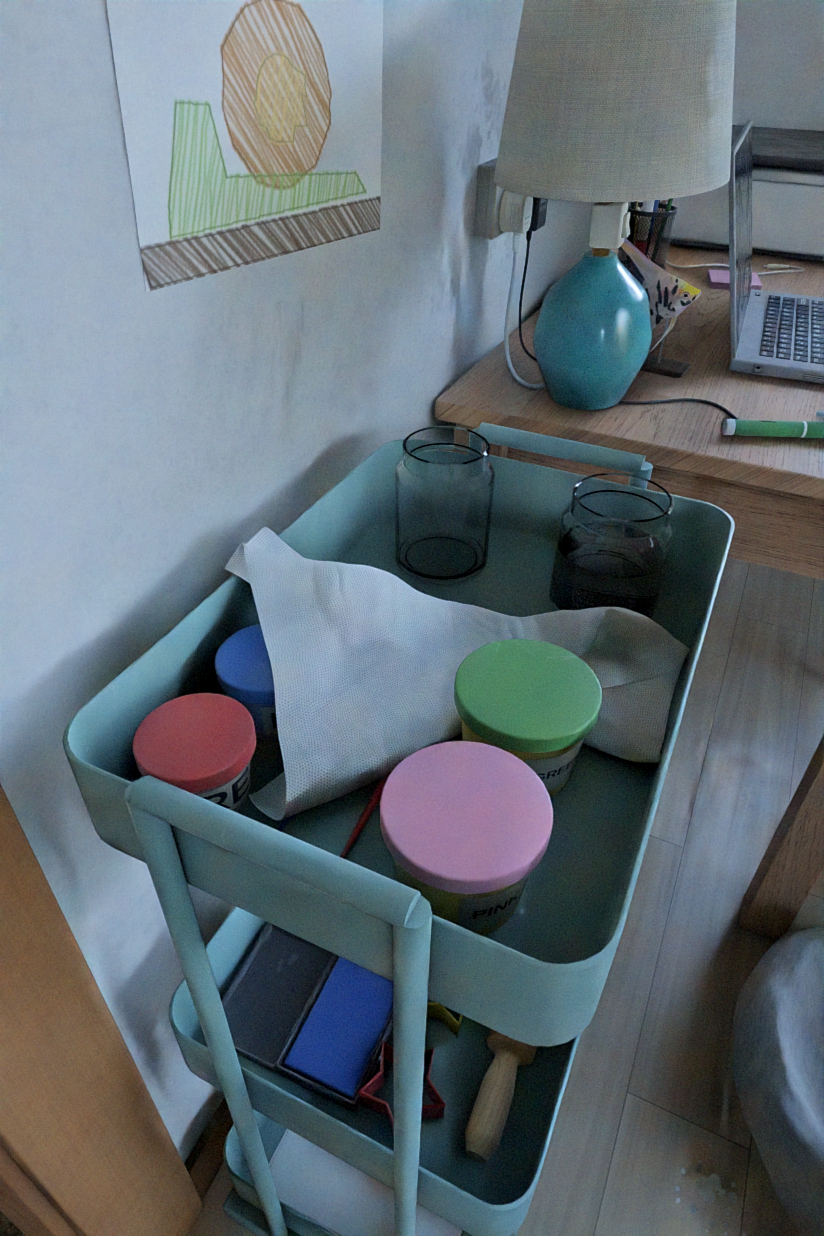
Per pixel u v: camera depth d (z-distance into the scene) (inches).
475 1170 23.02
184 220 18.32
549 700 17.32
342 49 22.02
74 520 17.83
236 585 20.91
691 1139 37.59
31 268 15.05
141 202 17.01
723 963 44.53
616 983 43.55
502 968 12.92
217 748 16.88
